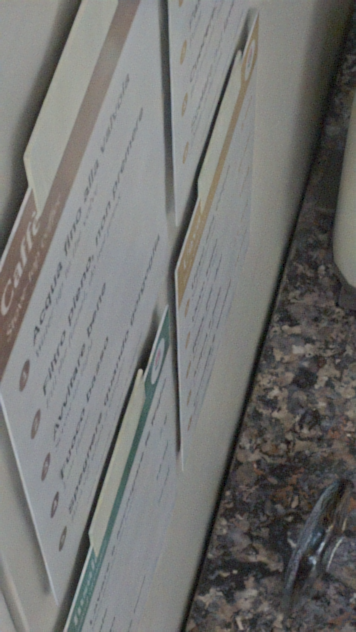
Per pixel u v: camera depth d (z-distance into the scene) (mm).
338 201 776
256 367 840
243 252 612
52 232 284
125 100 322
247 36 510
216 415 687
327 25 802
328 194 843
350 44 912
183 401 530
